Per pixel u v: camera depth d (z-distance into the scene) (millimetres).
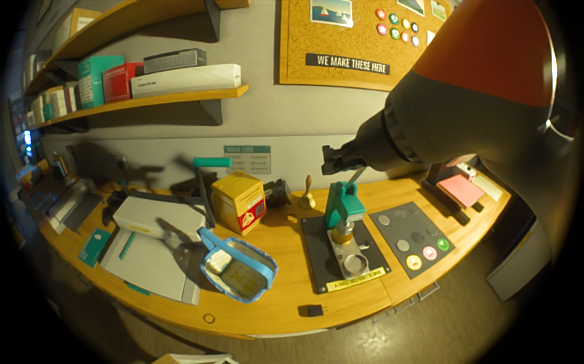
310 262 450
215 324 220
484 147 72
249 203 542
